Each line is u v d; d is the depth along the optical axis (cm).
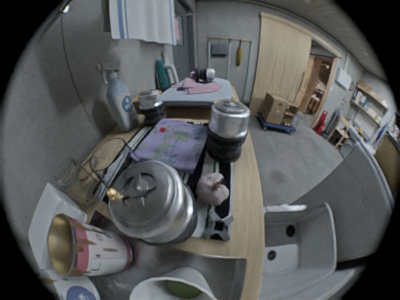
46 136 11.4
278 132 175.7
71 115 19.3
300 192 93.8
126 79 39.8
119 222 6.0
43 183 10.1
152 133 29.4
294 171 115.0
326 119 148.4
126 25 9.5
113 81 24.1
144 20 13.1
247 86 177.3
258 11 66.3
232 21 94.5
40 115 8.1
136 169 9.2
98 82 26.1
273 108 146.6
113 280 6.9
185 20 86.8
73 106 19.2
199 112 42.8
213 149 24.2
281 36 85.8
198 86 49.0
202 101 35.8
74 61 12.7
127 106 31.3
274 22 71.0
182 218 8.7
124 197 7.3
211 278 9.5
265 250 42.9
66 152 19.3
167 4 14.4
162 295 5.8
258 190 19.4
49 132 12.3
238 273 9.3
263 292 15.8
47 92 8.2
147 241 8.6
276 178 111.2
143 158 23.2
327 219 25.9
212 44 128.6
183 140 28.1
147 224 6.2
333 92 105.9
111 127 38.7
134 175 8.7
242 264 9.7
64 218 5.4
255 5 58.4
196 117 39.8
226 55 144.0
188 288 7.9
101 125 33.2
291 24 59.0
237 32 108.3
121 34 10.1
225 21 96.9
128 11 7.3
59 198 9.0
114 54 27.2
